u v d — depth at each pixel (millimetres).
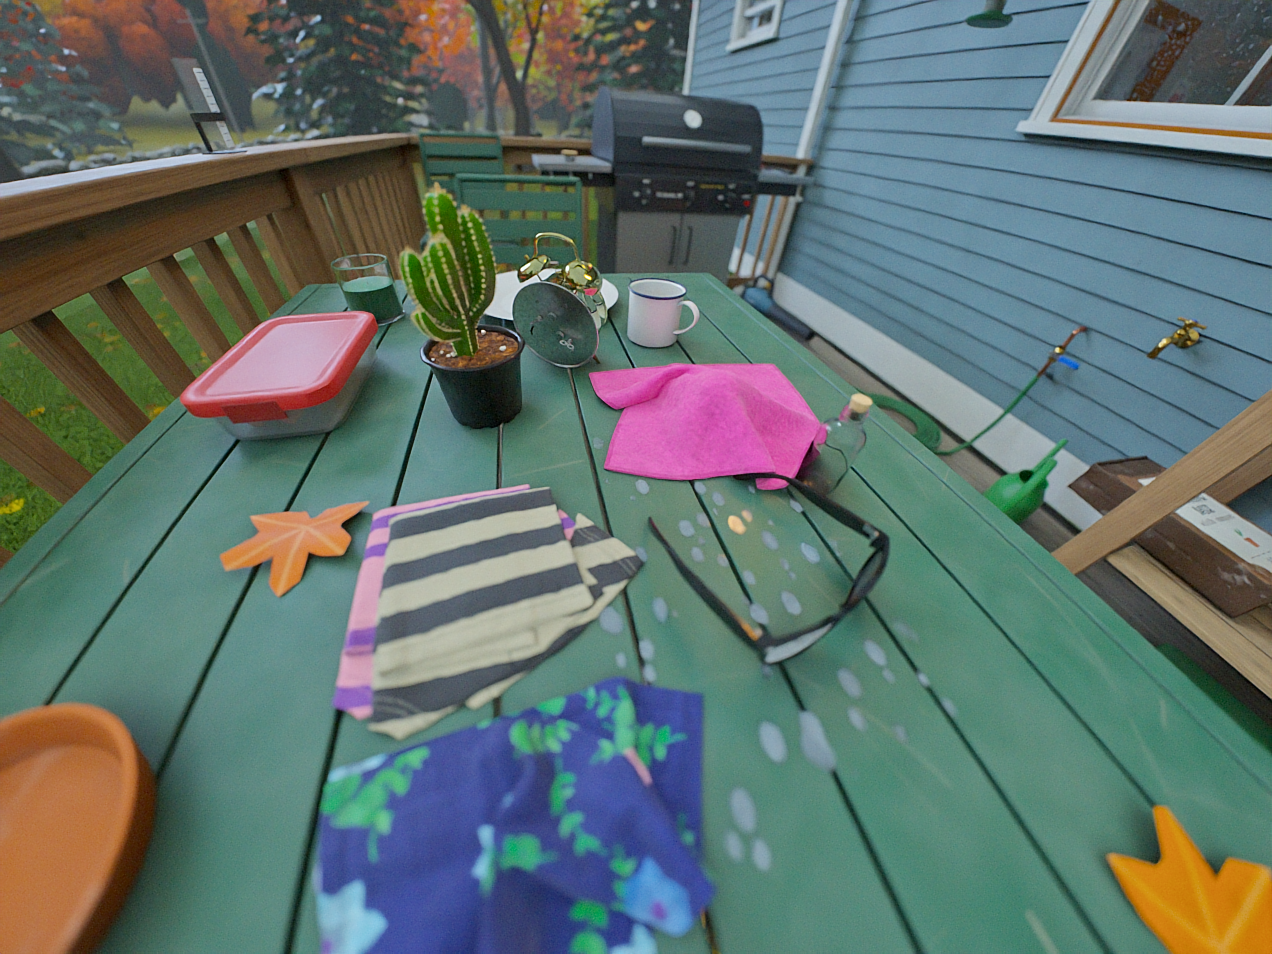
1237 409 919
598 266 2168
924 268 1774
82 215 391
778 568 290
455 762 187
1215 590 750
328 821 161
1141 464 984
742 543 306
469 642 224
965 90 1467
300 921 142
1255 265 856
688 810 179
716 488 352
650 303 517
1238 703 826
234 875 150
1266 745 755
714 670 232
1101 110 1125
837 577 287
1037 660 242
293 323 448
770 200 2549
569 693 218
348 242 1322
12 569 242
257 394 326
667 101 1453
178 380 609
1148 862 163
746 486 356
